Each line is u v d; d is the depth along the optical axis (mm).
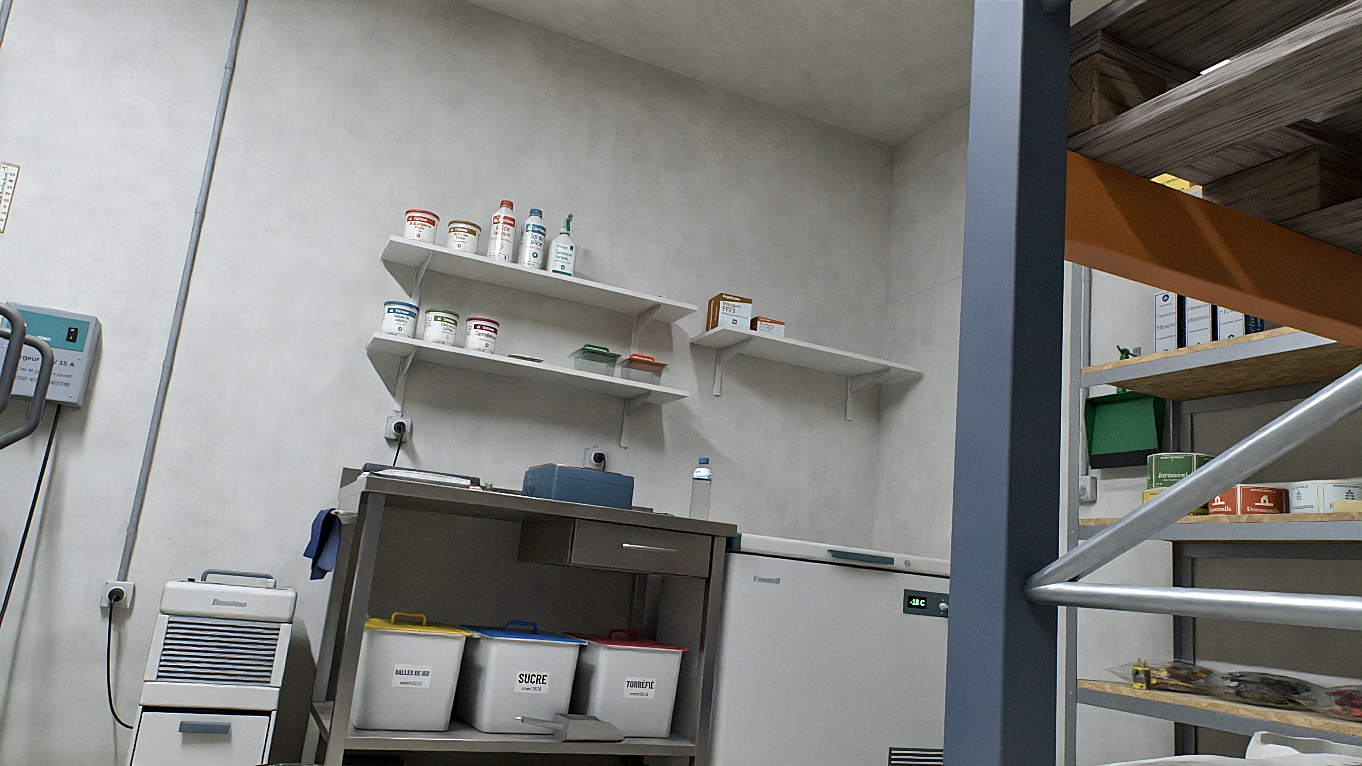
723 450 3729
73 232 2904
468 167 3454
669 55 3758
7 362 2186
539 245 3347
